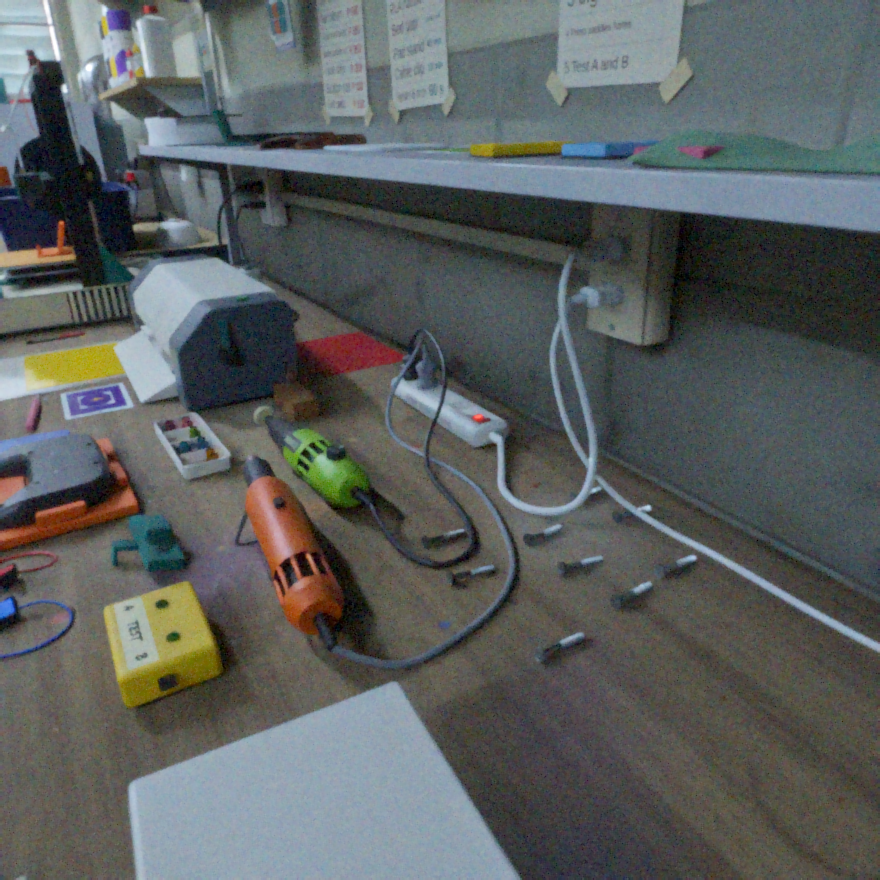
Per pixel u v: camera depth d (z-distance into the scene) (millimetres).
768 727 402
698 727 404
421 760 291
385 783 281
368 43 985
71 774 389
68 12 4030
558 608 506
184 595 489
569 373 760
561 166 395
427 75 866
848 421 496
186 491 691
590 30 618
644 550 570
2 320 1233
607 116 627
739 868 328
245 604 523
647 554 565
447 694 434
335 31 1061
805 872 325
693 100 546
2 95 2442
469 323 920
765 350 541
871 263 457
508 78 735
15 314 1240
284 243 1523
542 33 678
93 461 681
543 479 689
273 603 523
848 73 443
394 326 1127
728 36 508
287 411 864
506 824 352
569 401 772
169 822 268
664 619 491
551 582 535
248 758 294
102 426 853
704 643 468
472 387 935
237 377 889
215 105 1684
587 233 685
